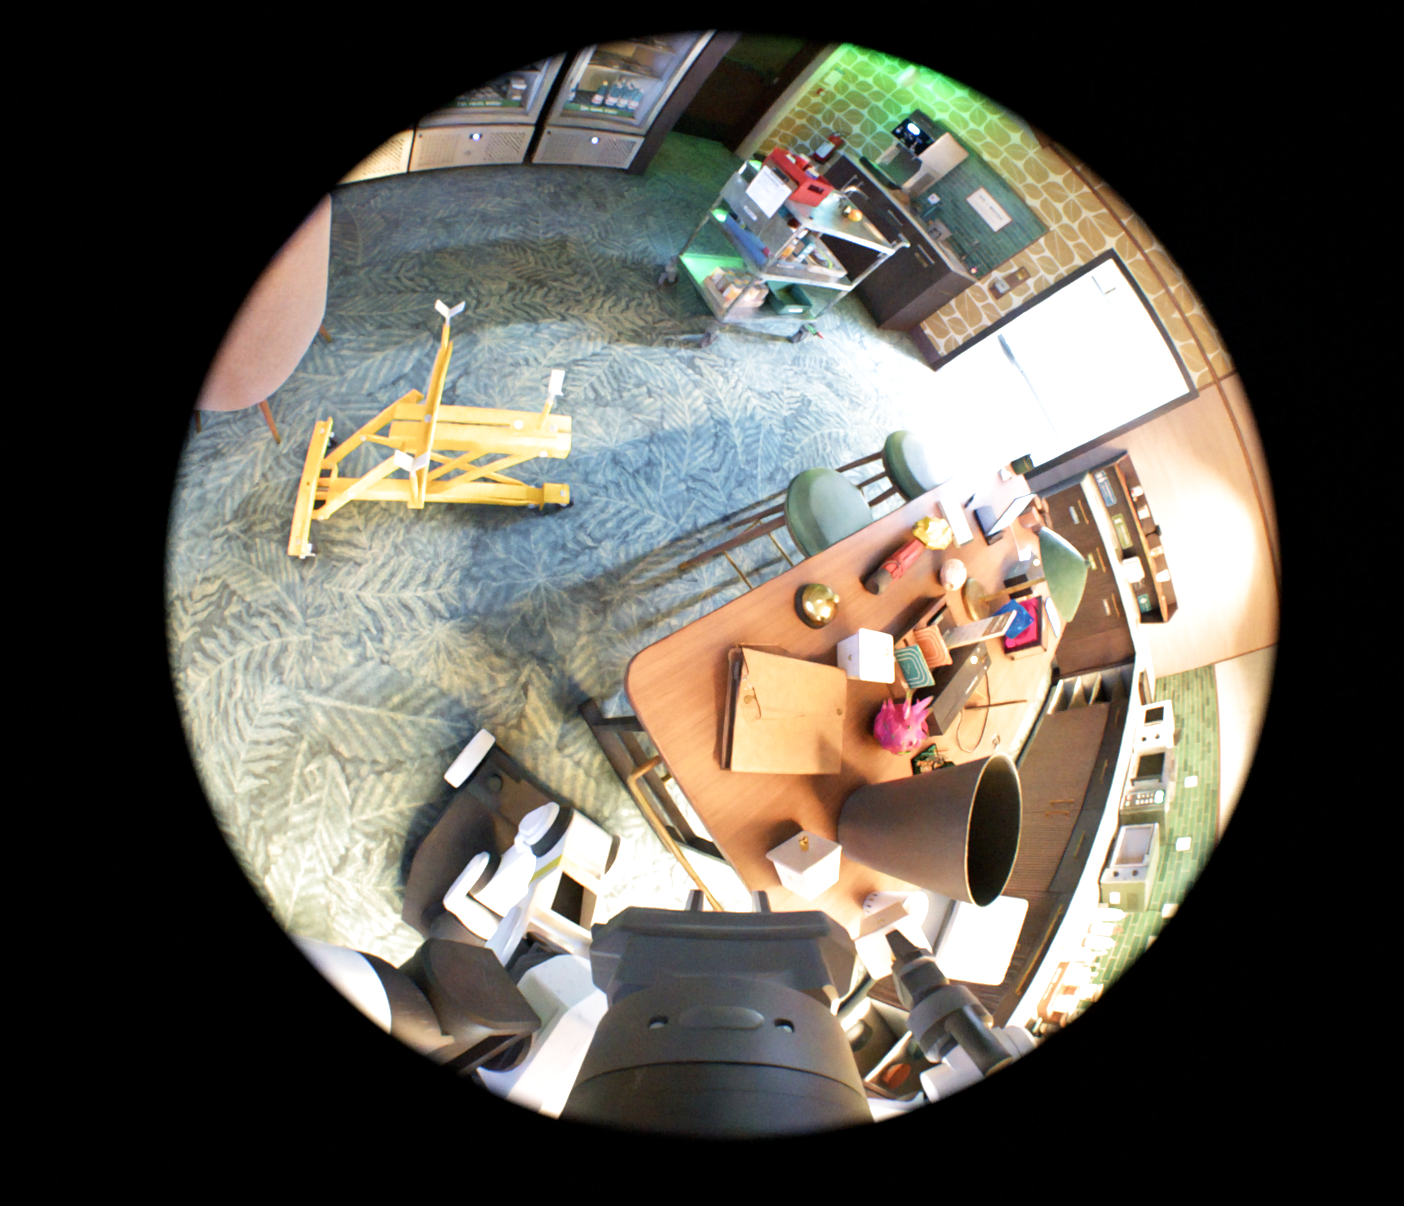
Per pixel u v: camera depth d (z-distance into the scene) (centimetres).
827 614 86.8
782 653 84.7
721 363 229.8
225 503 94.6
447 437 103.4
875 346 327.8
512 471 158.9
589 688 153.5
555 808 86.3
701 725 72.9
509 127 161.3
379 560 126.2
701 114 297.9
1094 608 294.8
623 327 203.8
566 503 157.1
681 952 14.9
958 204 275.2
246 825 75.9
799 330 259.2
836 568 97.8
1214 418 195.6
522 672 143.3
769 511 174.3
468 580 141.5
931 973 39.7
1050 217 225.1
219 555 91.2
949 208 283.2
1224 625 232.9
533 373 173.0
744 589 197.1
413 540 134.1
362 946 84.0
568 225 206.0
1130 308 405.1
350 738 107.0
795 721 77.9
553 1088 20.3
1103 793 186.1
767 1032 8.3
